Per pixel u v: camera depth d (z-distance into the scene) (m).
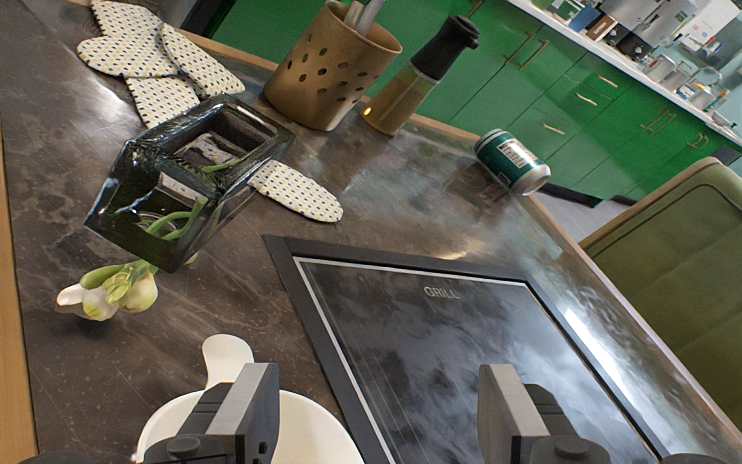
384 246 0.630
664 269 1.513
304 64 0.699
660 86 3.222
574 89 2.970
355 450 0.341
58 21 0.606
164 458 0.101
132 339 0.375
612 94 3.113
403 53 2.403
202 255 0.467
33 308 0.353
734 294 1.401
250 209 0.547
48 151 0.458
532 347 0.648
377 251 0.610
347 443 0.344
